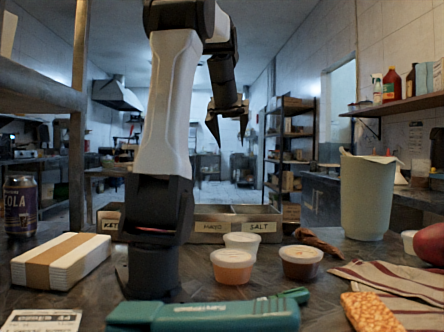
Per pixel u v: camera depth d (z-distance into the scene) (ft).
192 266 1.688
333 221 7.167
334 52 11.825
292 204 14.246
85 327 1.034
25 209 1.974
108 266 1.625
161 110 1.347
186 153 1.417
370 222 2.138
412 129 7.113
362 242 2.152
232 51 2.290
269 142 23.706
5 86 1.281
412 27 7.011
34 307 1.131
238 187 29.970
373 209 2.128
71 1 13.482
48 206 13.875
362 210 2.154
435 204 3.746
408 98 5.762
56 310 1.124
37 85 1.566
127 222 1.321
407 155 7.305
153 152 1.319
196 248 2.002
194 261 1.766
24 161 11.489
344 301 1.161
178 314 0.840
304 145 15.452
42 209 13.172
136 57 23.106
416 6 6.806
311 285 1.455
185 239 1.281
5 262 1.550
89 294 1.289
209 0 1.473
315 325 1.098
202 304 0.886
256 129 29.606
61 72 18.954
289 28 16.643
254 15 15.140
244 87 33.017
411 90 6.264
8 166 13.047
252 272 1.621
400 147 7.604
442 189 4.843
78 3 2.199
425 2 6.474
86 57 2.262
